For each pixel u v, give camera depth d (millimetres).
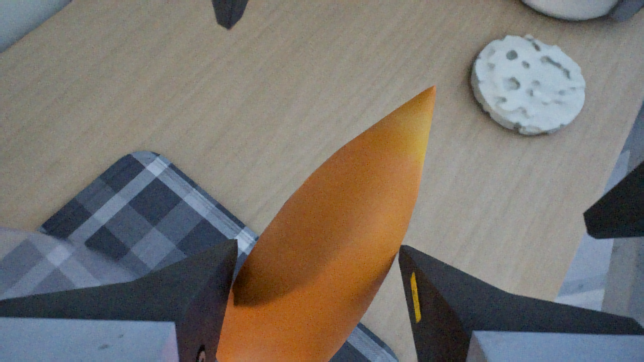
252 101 335
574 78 354
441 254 299
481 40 381
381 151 124
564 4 378
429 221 308
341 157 127
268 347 115
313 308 114
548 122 339
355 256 116
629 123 359
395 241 124
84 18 353
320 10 379
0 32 348
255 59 352
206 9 368
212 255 117
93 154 306
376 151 124
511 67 352
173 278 98
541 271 301
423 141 130
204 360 95
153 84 334
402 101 348
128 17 357
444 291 96
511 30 389
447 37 379
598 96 368
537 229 313
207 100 332
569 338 75
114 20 355
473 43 379
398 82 355
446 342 89
